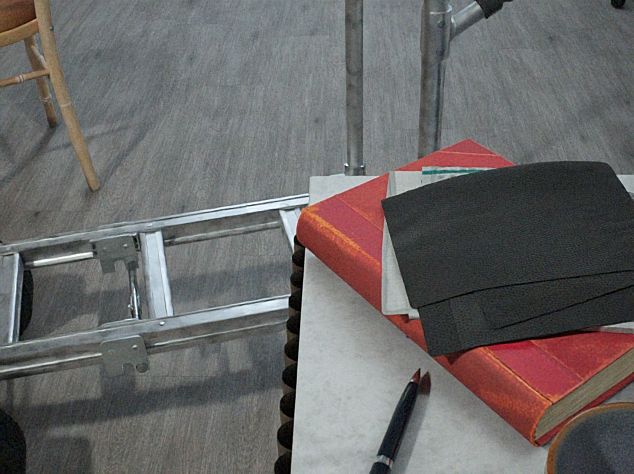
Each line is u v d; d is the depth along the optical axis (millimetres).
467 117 2341
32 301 1582
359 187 616
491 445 467
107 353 1253
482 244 525
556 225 539
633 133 2250
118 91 2534
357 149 1546
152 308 1306
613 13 2962
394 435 462
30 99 2513
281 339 1632
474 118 2335
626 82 2504
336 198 605
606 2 3052
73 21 3022
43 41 1845
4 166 2194
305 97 2464
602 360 464
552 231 534
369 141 2245
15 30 1791
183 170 2150
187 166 2165
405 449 467
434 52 1027
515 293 494
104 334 1255
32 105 2479
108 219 1980
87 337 1251
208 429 1449
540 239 528
